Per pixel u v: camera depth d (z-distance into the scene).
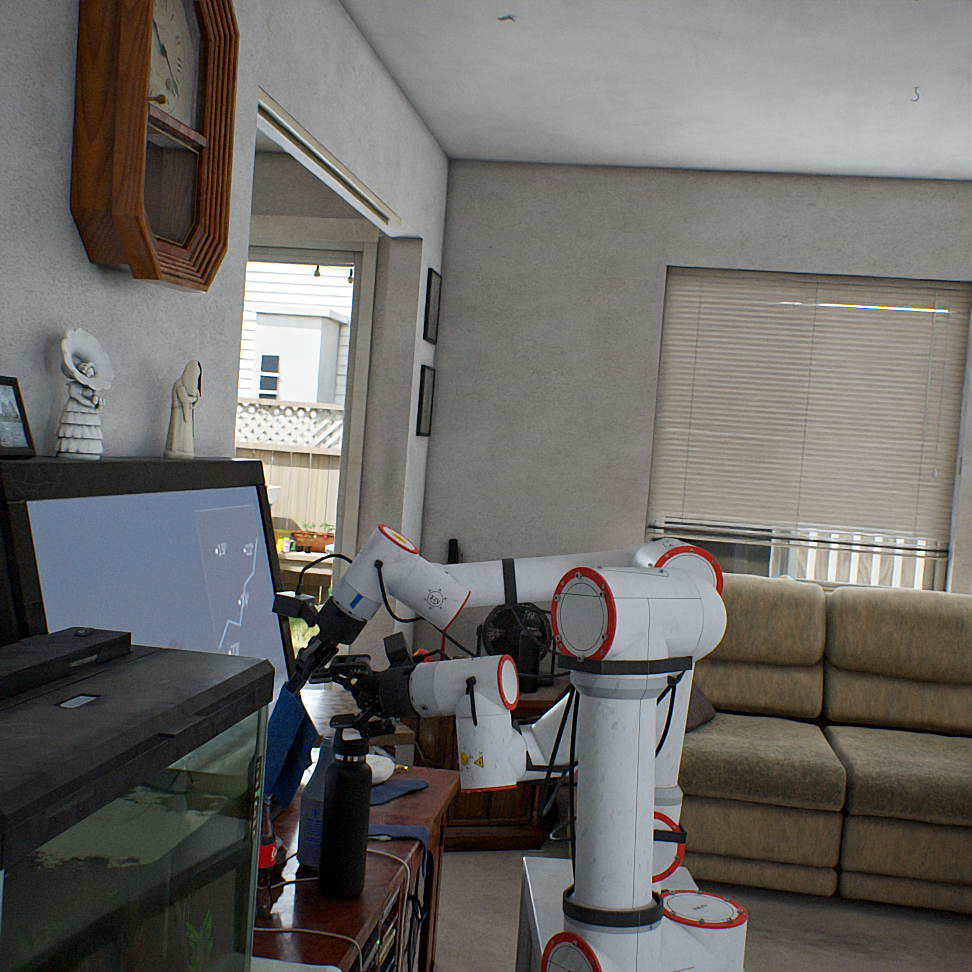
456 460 4.785
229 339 2.534
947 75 3.329
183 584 2.029
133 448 2.114
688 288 4.675
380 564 1.902
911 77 3.368
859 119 3.804
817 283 4.598
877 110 3.696
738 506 4.672
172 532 2.020
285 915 1.781
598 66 3.480
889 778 3.600
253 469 2.458
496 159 4.699
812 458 4.622
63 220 1.809
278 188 4.864
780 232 4.577
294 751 1.980
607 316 4.682
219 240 2.126
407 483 4.466
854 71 3.354
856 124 3.861
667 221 4.639
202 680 1.307
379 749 3.837
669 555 1.880
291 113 2.813
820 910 3.612
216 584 2.174
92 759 0.997
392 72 3.686
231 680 1.330
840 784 3.600
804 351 4.616
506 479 4.757
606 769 1.386
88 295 1.906
